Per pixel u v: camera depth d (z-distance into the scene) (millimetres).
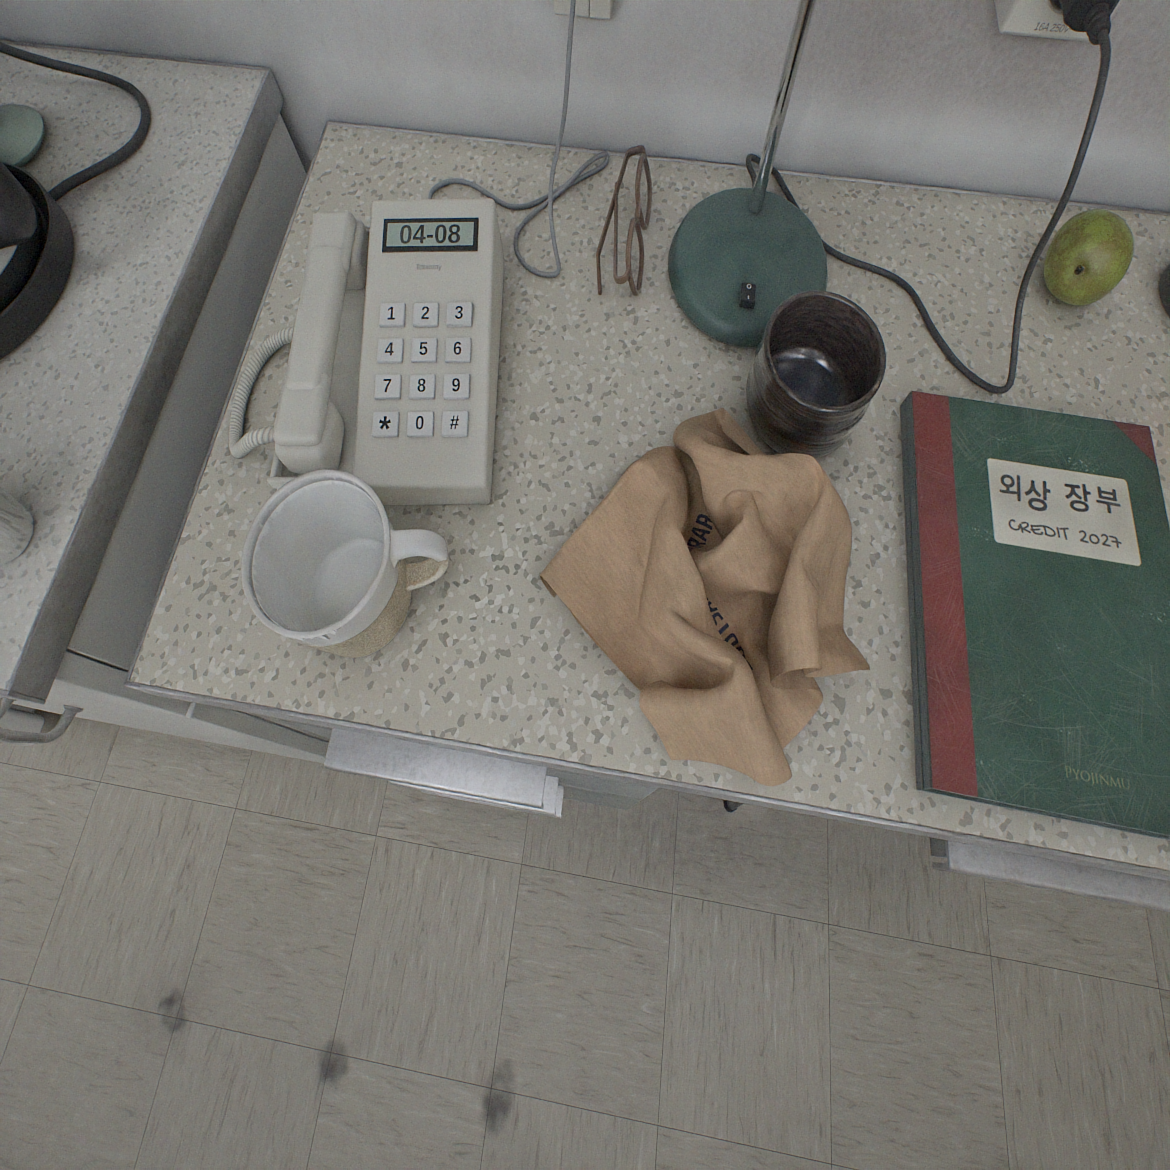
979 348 486
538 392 479
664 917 1041
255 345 499
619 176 516
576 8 457
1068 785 362
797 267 491
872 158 534
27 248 448
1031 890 1045
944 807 376
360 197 550
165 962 1031
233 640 418
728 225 505
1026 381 475
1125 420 462
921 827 372
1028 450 435
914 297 499
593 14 459
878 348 403
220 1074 978
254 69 549
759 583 377
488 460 436
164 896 1064
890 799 378
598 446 463
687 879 1059
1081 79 459
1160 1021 980
